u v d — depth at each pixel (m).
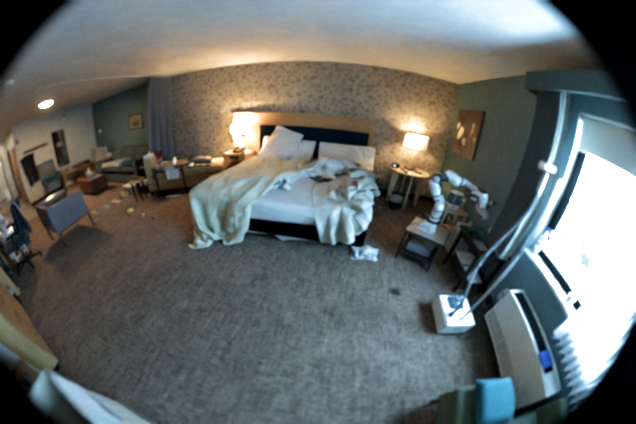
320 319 1.602
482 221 2.102
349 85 3.052
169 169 3.376
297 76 3.102
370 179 2.703
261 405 0.911
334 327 1.535
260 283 1.918
